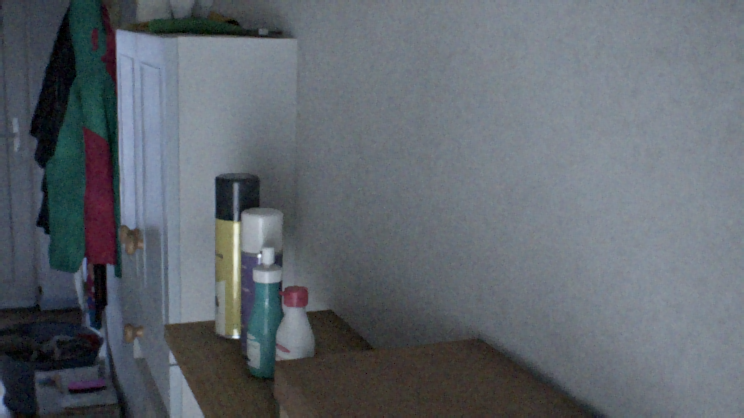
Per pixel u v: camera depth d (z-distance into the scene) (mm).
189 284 1415
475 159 890
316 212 1355
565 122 745
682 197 620
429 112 981
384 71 1090
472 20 883
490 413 699
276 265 1056
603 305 709
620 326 690
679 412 633
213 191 1400
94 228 3568
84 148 3527
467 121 902
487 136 866
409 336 1059
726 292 586
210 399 991
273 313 1041
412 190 1032
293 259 1470
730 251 581
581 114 724
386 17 1077
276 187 1435
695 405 618
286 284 1474
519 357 831
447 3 930
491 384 755
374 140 1130
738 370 580
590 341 727
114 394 3686
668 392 643
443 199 960
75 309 5702
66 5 4554
